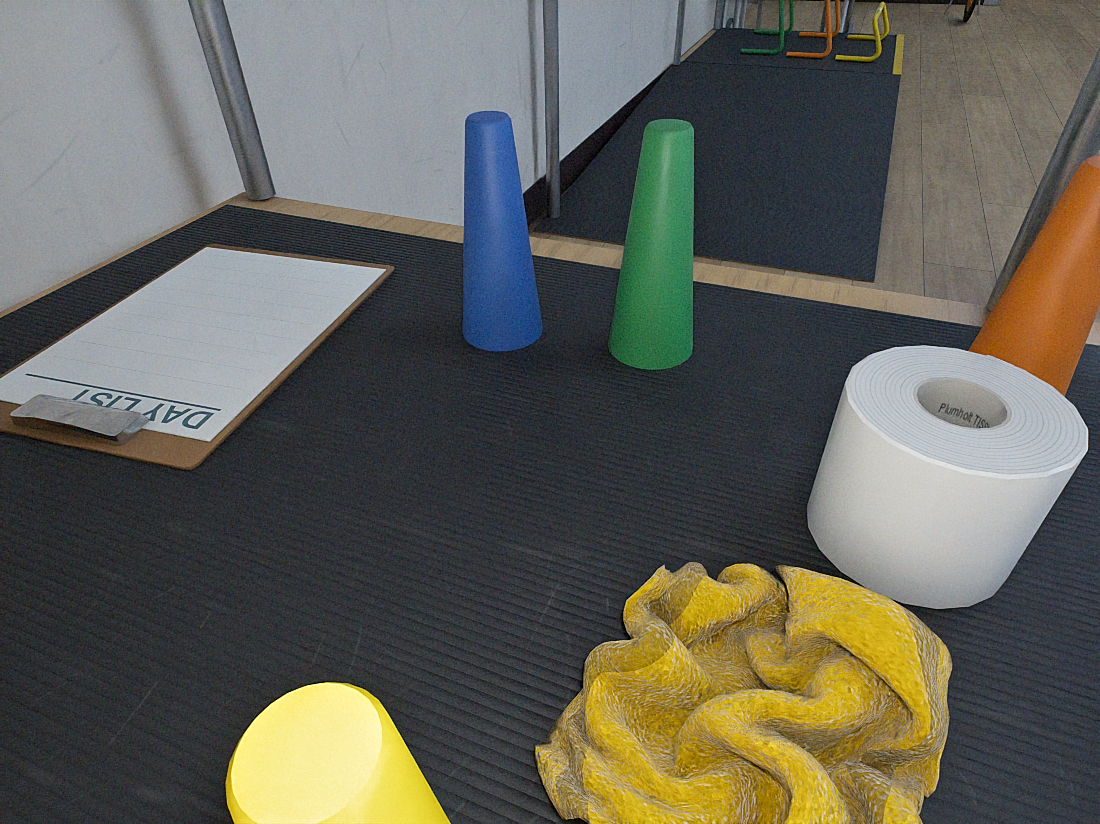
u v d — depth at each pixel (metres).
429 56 1.296
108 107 0.761
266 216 0.829
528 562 0.409
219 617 0.384
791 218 1.847
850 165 2.062
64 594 0.399
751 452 0.481
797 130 2.274
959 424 0.386
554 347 0.591
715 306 0.640
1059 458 0.324
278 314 0.636
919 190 2.037
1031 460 0.323
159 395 0.541
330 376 0.564
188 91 0.847
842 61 2.789
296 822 0.132
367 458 0.485
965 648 0.360
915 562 0.361
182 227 0.808
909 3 4.539
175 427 0.509
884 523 0.360
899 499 0.346
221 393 0.541
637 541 0.420
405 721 0.335
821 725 0.292
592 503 0.446
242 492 0.461
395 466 0.478
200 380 0.556
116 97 0.767
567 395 0.537
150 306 0.652
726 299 0.650
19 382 0.558
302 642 0.370
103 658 0.366
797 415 0.512
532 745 0.324
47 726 0.337
